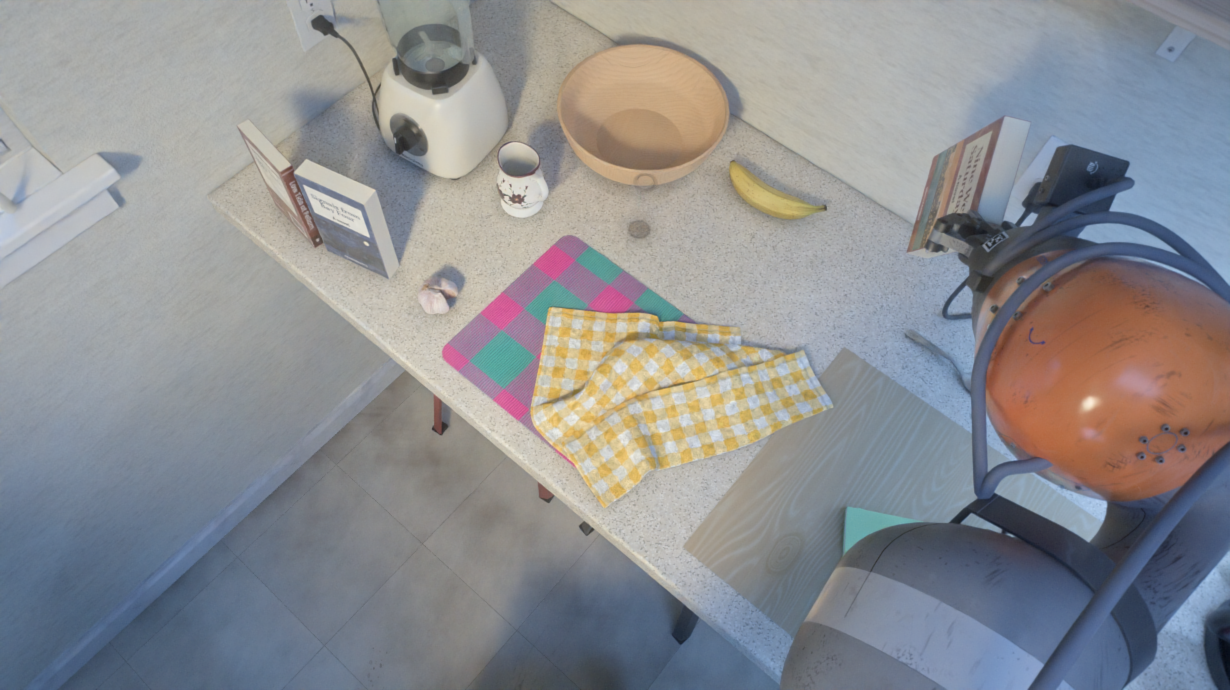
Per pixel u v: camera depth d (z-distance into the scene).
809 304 1.235
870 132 1.246
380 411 2.128
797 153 1.378
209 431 1.691
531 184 1.237
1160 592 0.413
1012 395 0.427
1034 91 1.032
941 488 1.104
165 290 1.363
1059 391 0.405
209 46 1.153
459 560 1.956
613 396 1.136
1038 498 1.102
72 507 1.505
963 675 0.357
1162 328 0.387
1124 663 0.378
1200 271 0.444
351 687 1.820
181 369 1.510
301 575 1.930
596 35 1.489
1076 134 1.034
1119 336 0.393
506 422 1.134
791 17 1.199
